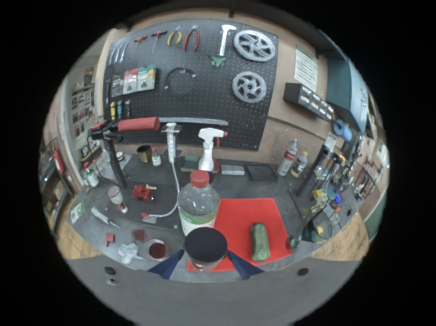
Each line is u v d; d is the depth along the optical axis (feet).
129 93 1.334
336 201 0.716
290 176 2.124
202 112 1.731
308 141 2.118
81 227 0.587
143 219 1.066
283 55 1.010
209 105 1.665
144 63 1.042
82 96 2.574
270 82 1.384
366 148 1.999
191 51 1.053
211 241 0.402
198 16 0.496
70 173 2.278
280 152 2.304
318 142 2.119
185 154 2.260
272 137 2.091
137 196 1.105
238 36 0.789
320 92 1.319
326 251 2.500
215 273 0.755
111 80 1.029
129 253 0.678
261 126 1.893
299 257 0.805
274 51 0.894
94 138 0.603
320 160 1.151
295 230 1.138
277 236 1.081
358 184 4.675
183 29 0.701
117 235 0.814
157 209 1.218
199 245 0.380
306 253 0.822
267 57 1.001
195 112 1.724
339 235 2.922
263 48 0.937
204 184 0.643
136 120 0.739
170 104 1.601
